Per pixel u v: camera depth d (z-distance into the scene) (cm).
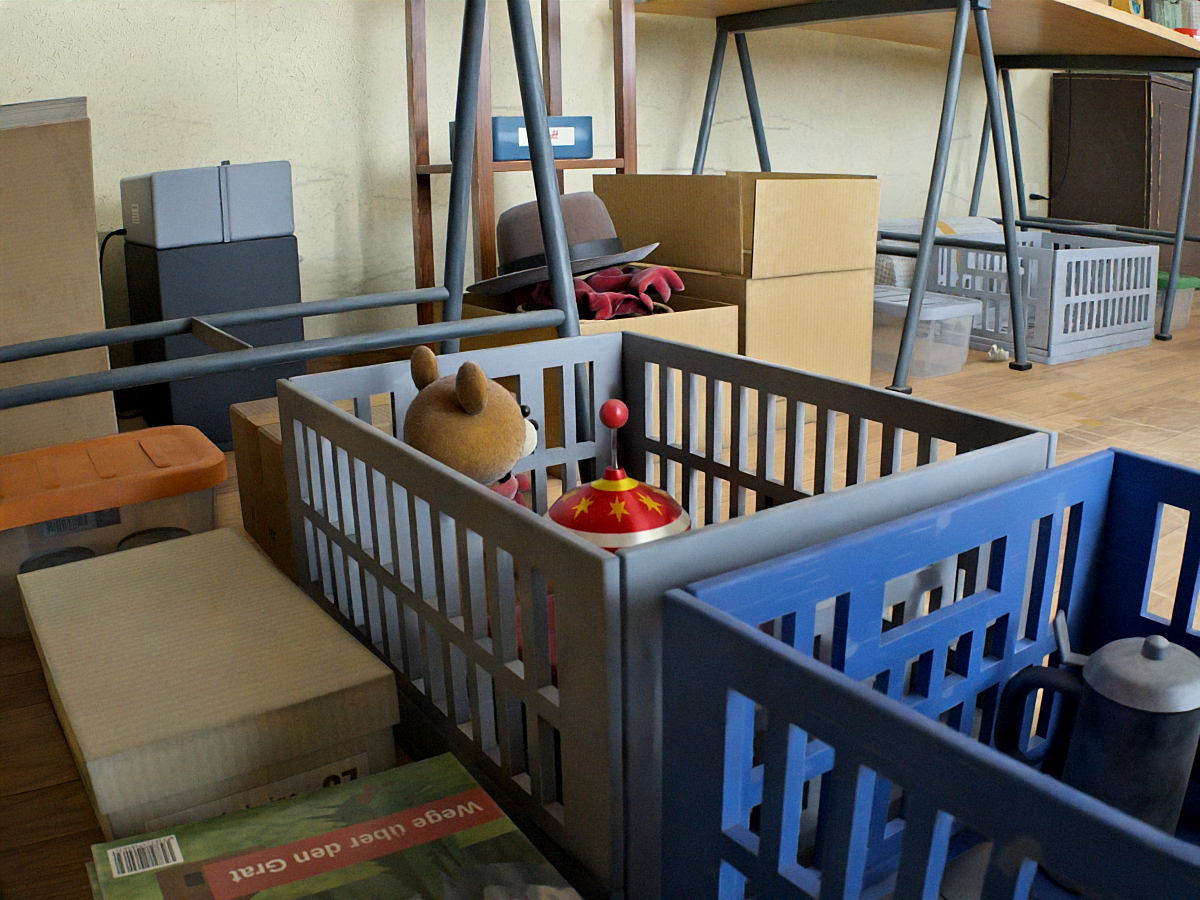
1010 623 55.0
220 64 171.9
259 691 57.3
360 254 196.5
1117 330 212.2
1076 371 193.0
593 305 134.1
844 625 46.7
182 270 136.5
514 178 211.1
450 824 50.8
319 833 49.7
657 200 153.9
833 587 45.3
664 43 223.3
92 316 123.6
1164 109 280.9
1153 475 56.1
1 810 61.4
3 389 77.0
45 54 153.2
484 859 48.0
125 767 50.5
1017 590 54.6
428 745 67.0
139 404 177.7
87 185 119.2
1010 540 52.9
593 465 101.8
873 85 262.2
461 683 61.4
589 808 49.3
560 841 52.8
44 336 120.5
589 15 211.2
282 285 145.4
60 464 95.7
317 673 59.5
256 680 58.6
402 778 54.8
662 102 226.8
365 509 70.2
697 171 220.7
